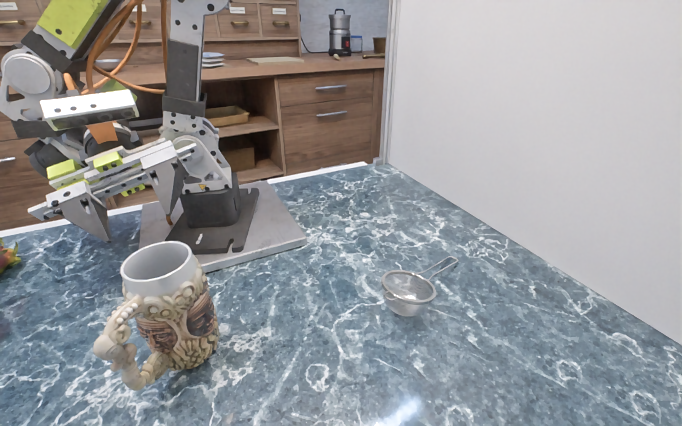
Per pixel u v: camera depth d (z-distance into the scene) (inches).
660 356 14.54
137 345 14.81
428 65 25.79
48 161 17.26
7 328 15.50
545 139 18.69
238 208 22.96
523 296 17.79
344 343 15.10
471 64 22.09
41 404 12.42
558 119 17.77
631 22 14.02
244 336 15.36
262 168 69.28
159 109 70.10
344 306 17.10
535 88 18.52
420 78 26.98
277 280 18.76
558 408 12.53
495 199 22.95
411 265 20.05
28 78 14.90
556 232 19.39
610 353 14.67
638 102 14.45
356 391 13.10
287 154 66.68
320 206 26.33
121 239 22.04
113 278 18.67
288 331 15.65
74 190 14.87
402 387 13.26
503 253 21.16
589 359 14.40
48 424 11.80
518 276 19.22
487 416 12.26
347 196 27.89
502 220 22.82
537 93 18.48
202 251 19.59
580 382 13.46
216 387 13.16
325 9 79.89
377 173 32.19
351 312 16.74
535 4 17.43
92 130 15.44
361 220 24.55
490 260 20.52
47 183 47.73
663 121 13.83
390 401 12.75
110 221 24.01
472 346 14.99
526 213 20.95
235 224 21.94
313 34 81.08
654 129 14.17
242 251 20.02
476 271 19.60
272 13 64.07
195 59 16.86
